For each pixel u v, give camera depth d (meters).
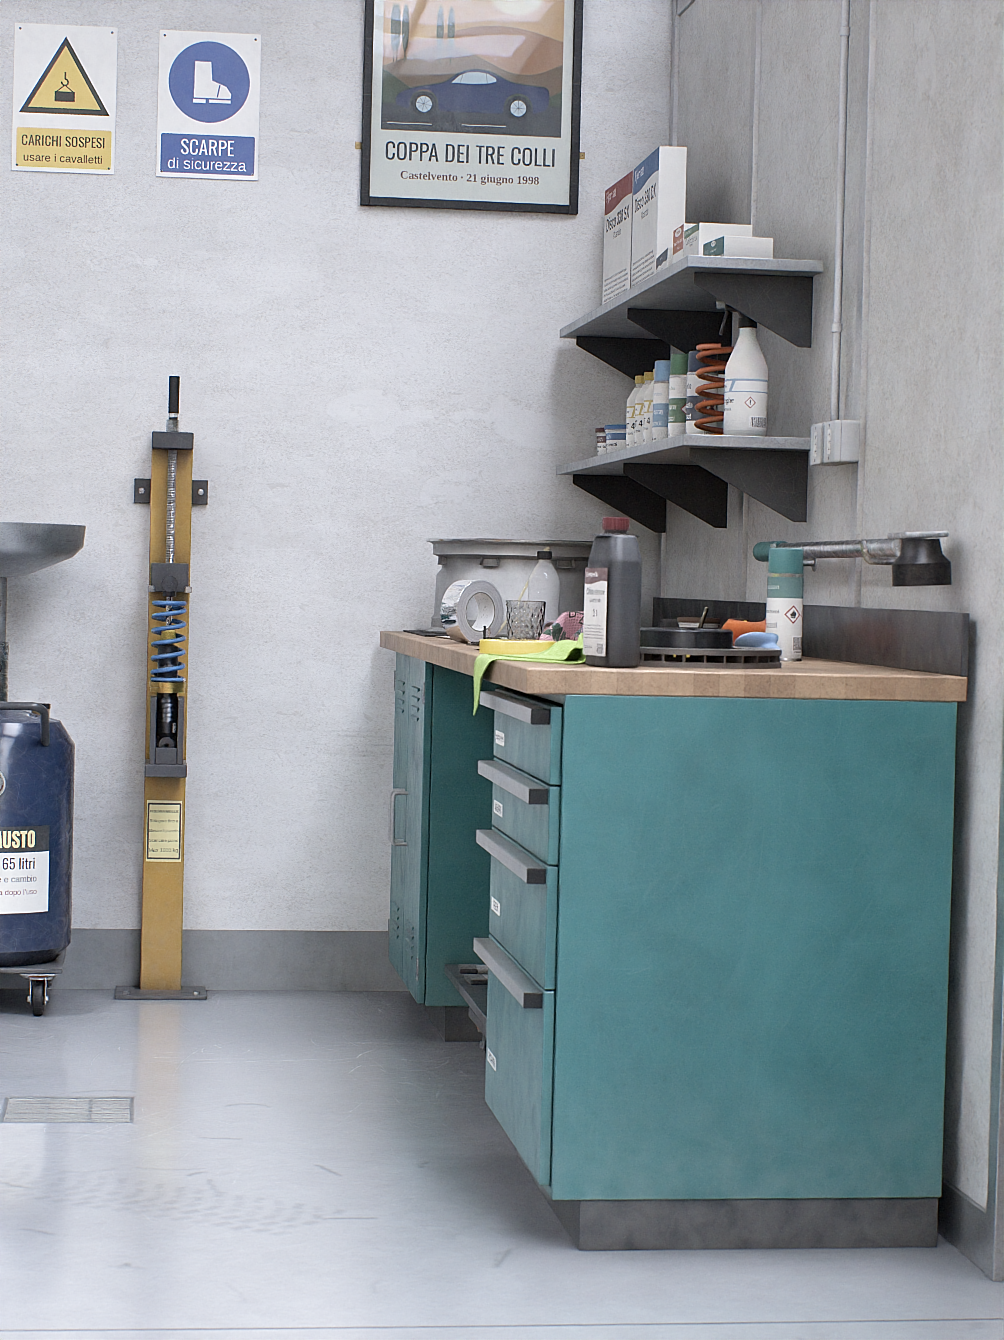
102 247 6.535
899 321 4.654
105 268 6.538
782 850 4.144
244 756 6.621
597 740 4.100
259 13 6.567
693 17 6.489
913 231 4.579
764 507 5.641
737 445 5.112
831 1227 4.178
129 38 6.527
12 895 6.135
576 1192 4.119
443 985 5.961
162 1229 4.193
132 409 6.558
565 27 6.658
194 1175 4.577
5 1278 3.876
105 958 6.592
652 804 4.115
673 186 5.938
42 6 6.498
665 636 4.340
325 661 6.639
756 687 4.130
